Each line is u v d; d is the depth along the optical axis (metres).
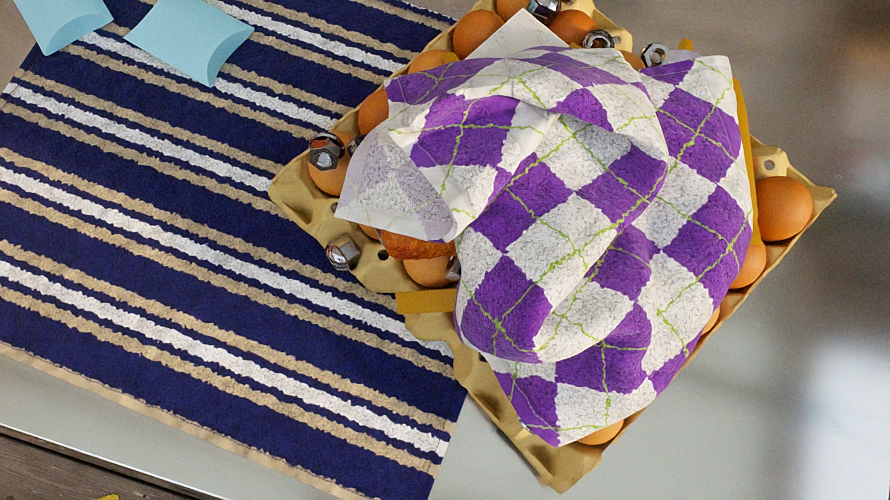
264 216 0.510
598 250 0.358
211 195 0.515
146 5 0.566
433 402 0.469
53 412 0.472
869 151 0.530
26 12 0.549
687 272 0.385
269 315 0.488
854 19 0.566
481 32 0.484
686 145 0.419
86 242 0.504
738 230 0.400
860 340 0.486
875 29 0.563
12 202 0.514
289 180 0.475
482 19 0.485
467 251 0.373
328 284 0.495
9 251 0.503
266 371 0.476
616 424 0.411
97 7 0.550
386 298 0.491
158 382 0.474
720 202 0.402
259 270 0.498
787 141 0.532
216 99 0.540
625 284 0.365
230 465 0.461
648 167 0.377
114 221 0.509
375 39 0.556
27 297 0.492
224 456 0.463
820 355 0.483
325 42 0.555
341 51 0.552
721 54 0.556
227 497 0.455
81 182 0.519
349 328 0.485
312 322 0.486
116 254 0.502
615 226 0.364
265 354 0.480
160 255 0.501
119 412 0.472
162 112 0.536
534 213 0.369
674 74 0.451
